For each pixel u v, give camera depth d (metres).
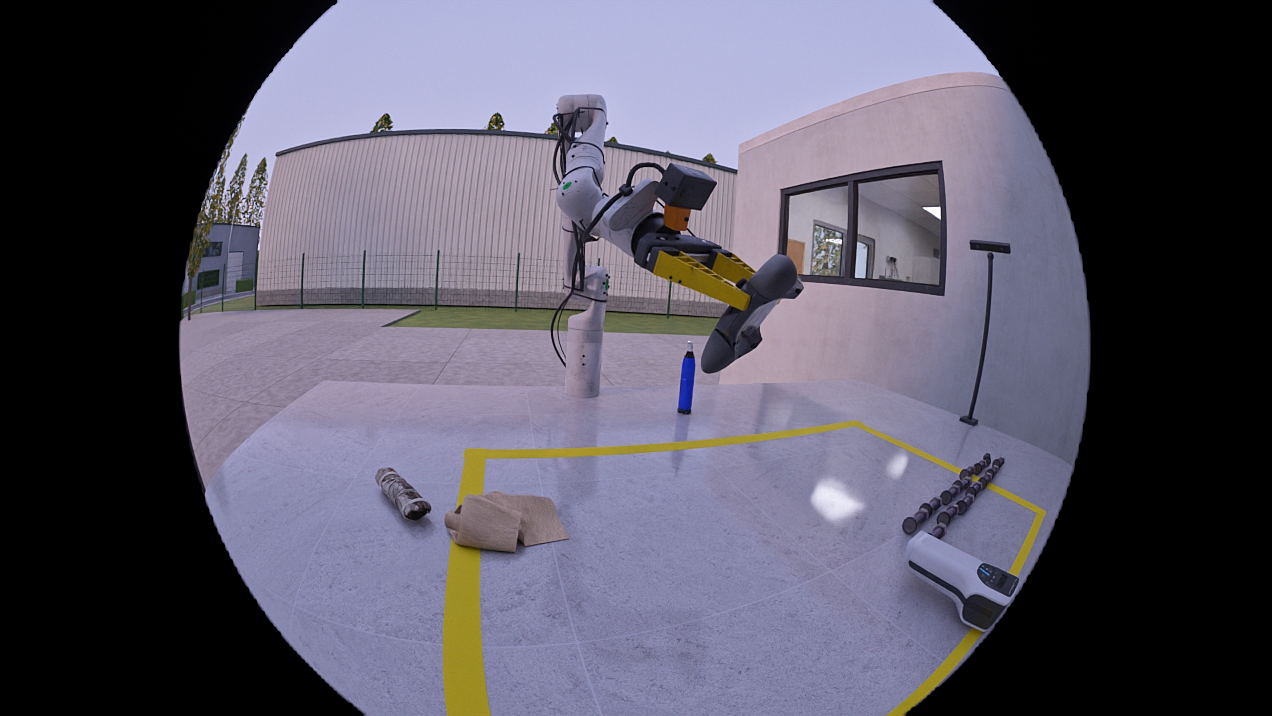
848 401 1.077
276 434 0.469
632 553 0.392
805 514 0.476
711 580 0.350
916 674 0.148
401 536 0.348
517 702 0.179
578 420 0.798
